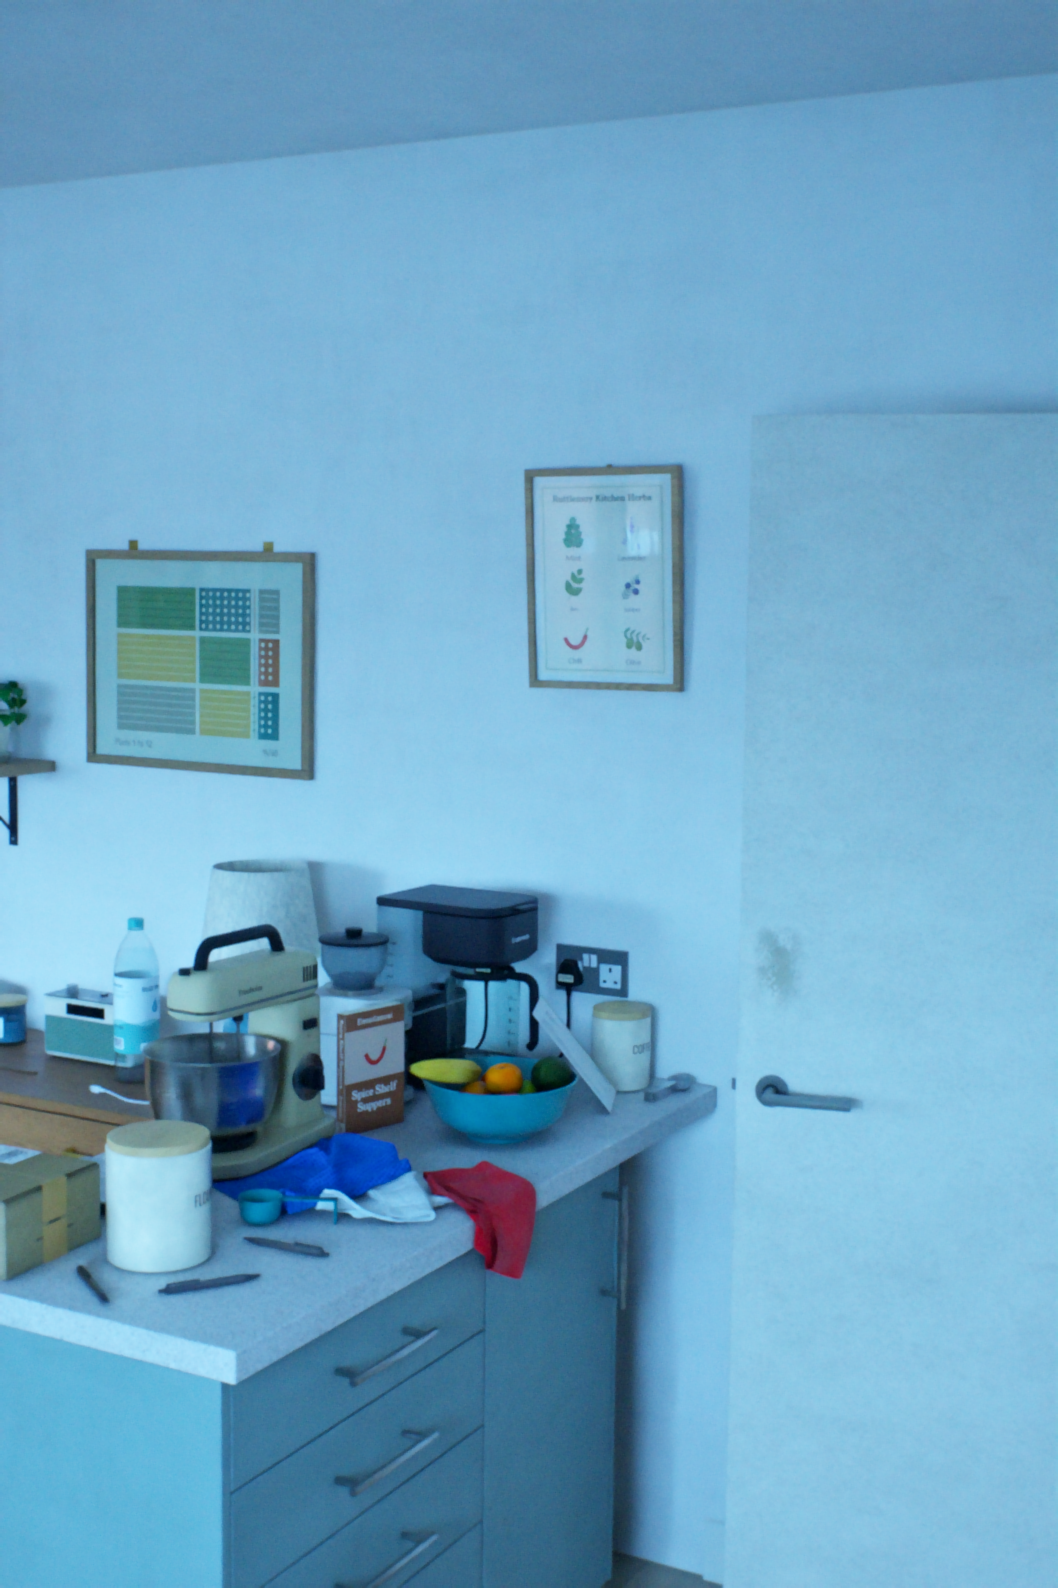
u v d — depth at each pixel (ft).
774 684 10.017
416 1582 8.910
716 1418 11.653
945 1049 9.992
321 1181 9.273
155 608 13.109
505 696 11.923
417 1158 9.968
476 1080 10.501
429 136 11.727
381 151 12.013
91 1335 7.810
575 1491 10.299
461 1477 9.217
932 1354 10.162
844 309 10.701
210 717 12.966
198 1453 7.602
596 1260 10.349
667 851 11.491
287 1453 7.942
